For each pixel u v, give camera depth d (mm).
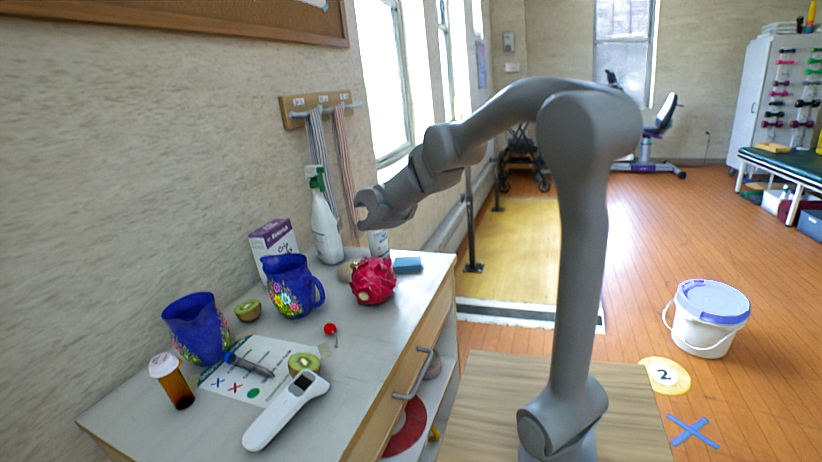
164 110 618
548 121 266
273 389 519
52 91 446
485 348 1644
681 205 3085
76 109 478
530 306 1865
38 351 441
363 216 1424
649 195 3433
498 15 4232
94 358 513
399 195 575
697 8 3731
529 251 2465
